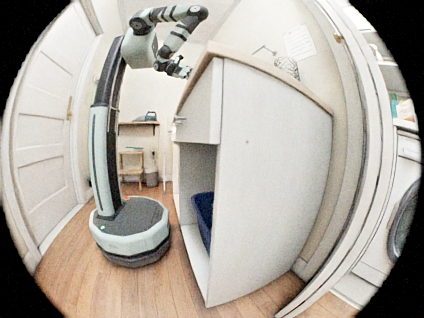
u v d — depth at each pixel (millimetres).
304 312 166
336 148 361
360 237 99
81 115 841
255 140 229
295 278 401
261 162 242
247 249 280
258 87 214
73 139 798
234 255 269
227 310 295
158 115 1846
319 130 316
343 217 291
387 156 66
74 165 837
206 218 846
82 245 450
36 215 233
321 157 342
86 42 488
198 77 270
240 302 333
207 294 289
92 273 305
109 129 534
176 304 313
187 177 828
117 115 602
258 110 221
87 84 796
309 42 331
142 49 425
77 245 424
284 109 245
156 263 546
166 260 584
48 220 360
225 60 184
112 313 145
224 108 199
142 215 640
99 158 479
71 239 435
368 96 86
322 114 317
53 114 462
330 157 391
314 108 293
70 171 802
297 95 257
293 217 330
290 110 252
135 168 1854
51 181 501
